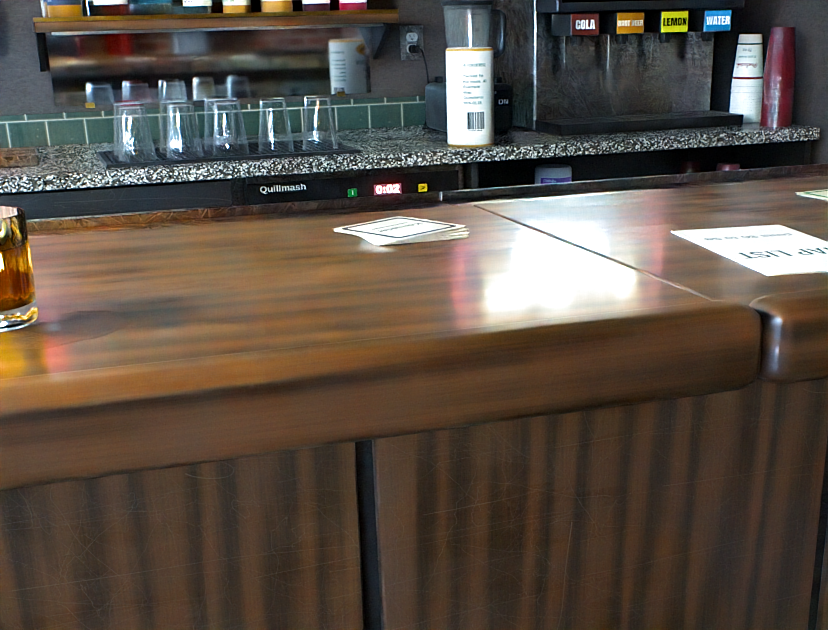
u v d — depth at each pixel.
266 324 0.834
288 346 0.779
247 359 0.711
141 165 2.730
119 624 1.218
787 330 0.814
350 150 2.880
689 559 1.435
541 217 1.226
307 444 0.728
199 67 3.269
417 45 3.407
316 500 1.243
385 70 3.445
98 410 0.674
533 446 1.307
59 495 1.150
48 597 1.183
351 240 1.128
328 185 2.866
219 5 3.231
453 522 1.307
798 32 3.281
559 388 0.769
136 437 0.687
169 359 0.756
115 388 0.679
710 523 1.426
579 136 3.133
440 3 3.430
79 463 0.682
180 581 1.224
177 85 3.267
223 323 0.840
